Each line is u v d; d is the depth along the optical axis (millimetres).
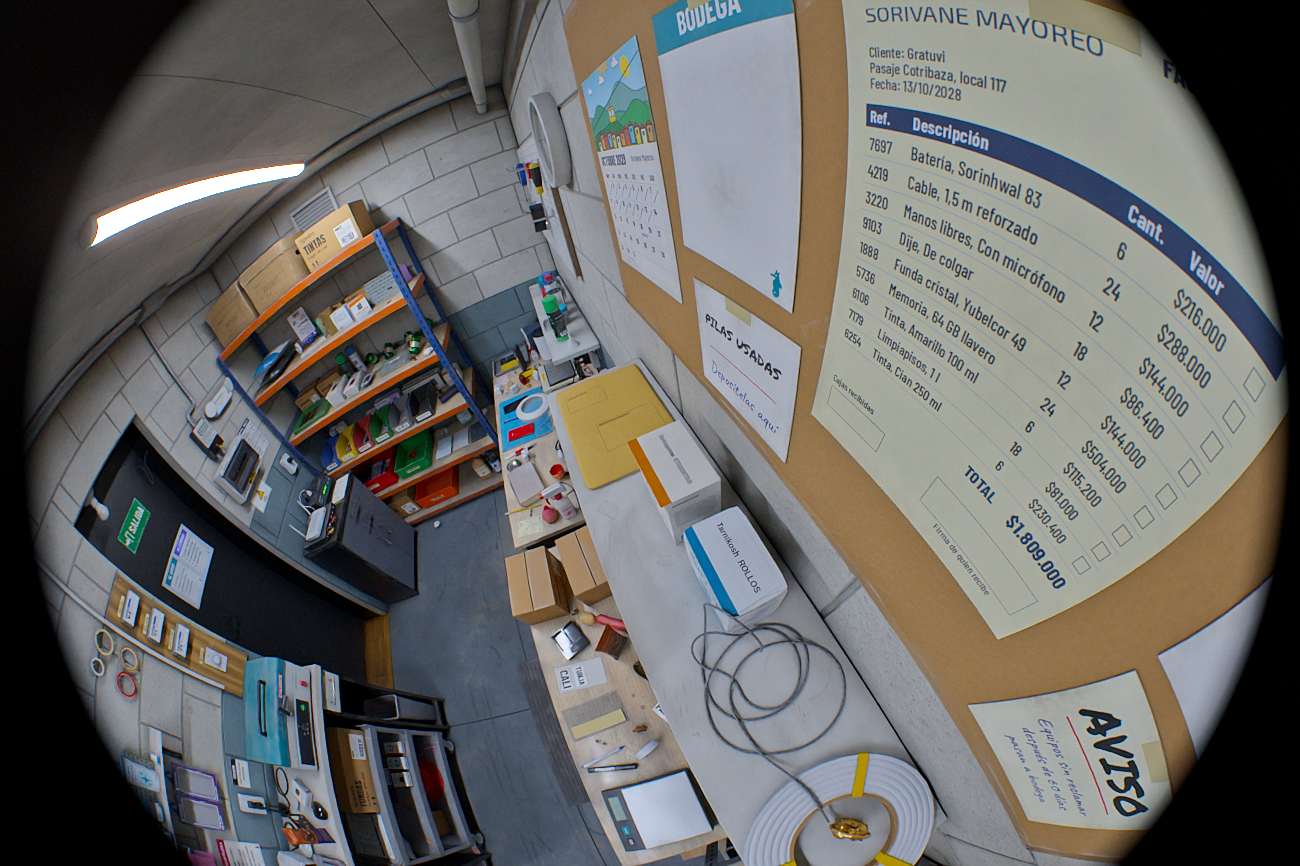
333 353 1621
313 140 599
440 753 1100
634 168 315
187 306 649
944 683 154
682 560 449
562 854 844
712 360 361
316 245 1009
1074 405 62
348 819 482
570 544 1025
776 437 295
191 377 708
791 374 236
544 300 1295
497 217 1639
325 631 1374
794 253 177
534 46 434
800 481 285
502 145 1378
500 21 486
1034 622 85
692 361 423
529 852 838
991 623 113
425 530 2293
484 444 2139
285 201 928
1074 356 58
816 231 154
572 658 889
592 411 658
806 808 206
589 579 941
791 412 256
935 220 90
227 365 993
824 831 185
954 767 148
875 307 141
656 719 747
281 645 978
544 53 408
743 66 121
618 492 539
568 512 1275
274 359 1169
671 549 463
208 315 767
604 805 582
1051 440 74
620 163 341
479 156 1365
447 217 1509
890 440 165
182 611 432
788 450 286
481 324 2016
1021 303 72
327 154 831
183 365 649
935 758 177
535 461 1528
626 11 158
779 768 249
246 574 954
